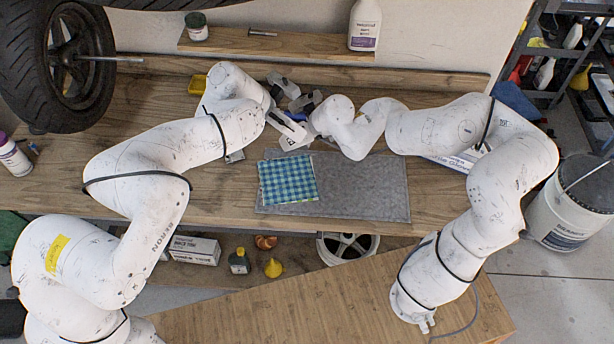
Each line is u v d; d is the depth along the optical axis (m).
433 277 0.725
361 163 1.285
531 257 2.071
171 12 1.332
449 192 1.232
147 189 0.527
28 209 1.186
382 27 1.331
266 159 1.281
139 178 0.534
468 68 1.440
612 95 2.525
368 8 1.168
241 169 1.264
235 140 0.701
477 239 0.697
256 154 1.301
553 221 1.976
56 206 1.167
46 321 0.545
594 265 2.051
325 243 1.868
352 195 1.211
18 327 1.756
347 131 0.884
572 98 2.466
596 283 1.993
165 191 0.537
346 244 1.807
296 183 1.226
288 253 1.833
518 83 2.504
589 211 1.803
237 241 1.863
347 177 1.250
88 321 0.575
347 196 1.208
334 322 1.057
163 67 1.484
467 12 1.272
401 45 1.381
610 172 1.908
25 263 0.523
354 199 1.203
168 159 0.614
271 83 0.944
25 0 0.913
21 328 1.774
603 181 1.876
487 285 1.127
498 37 1.335
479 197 0.612
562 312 1.904
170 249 1.713
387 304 1.089
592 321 1.880
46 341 0.632
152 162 0.568
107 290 0.497
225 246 1.847
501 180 0.594
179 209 0.565
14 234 1.713
